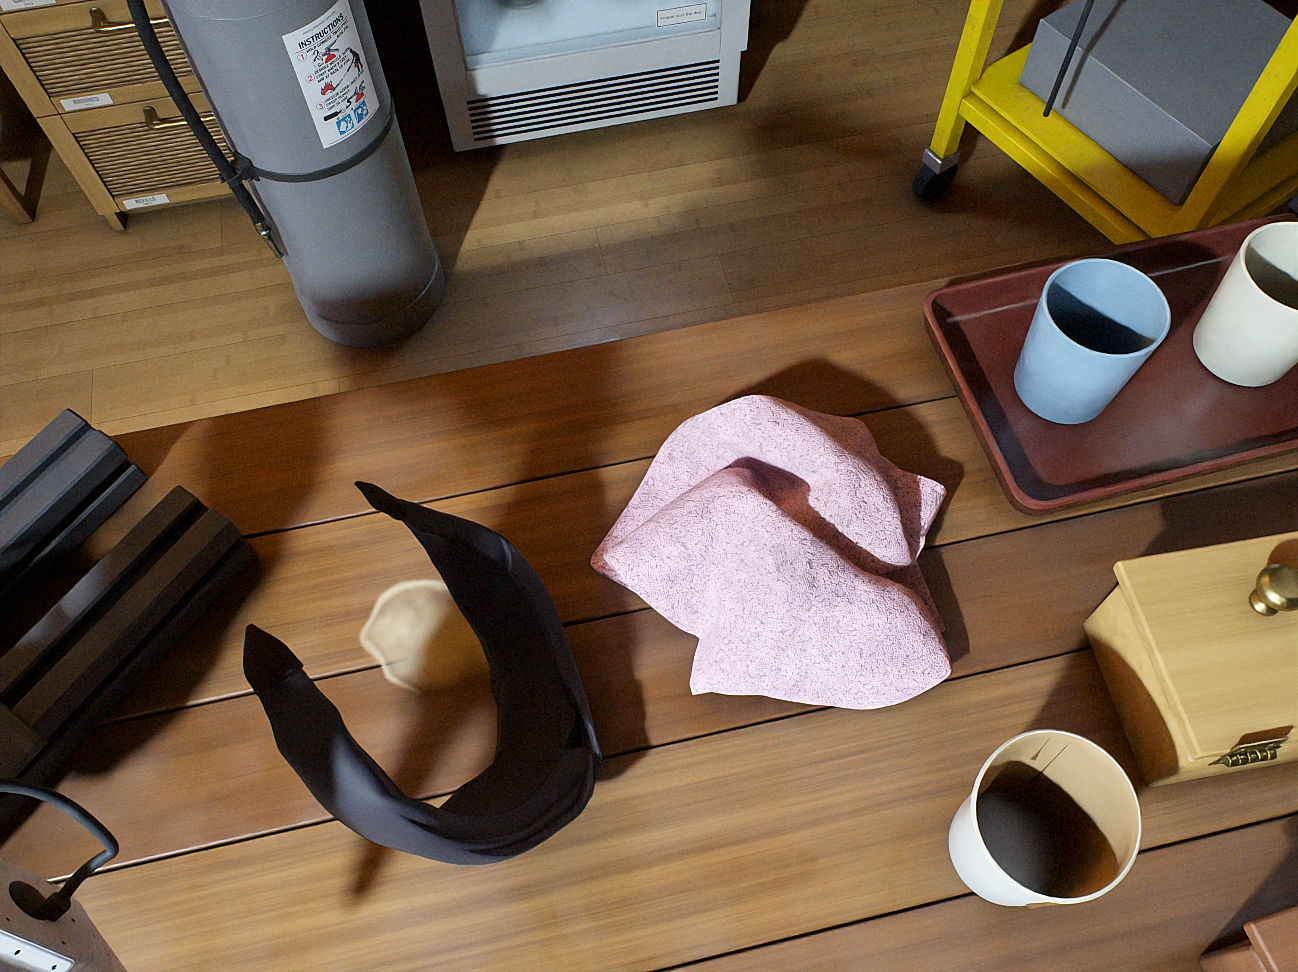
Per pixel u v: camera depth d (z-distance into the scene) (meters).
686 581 0.528
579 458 0.596
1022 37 1.833
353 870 0.491
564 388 0.619
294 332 1.551
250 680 0.393
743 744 0.517
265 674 0.394
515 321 1.555
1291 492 0.579
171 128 1.448
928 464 0.591
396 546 0.571
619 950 0.473
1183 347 0.620
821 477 0.537
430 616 0.552
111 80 1.415
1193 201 1.240
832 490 0.527
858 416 0.607
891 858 0.491
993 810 0.495
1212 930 0.474
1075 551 0.564
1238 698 0.465
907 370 0.622
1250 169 1.382
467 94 1.558
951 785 0.506
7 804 0.497
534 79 1.562
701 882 0.487
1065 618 0.546
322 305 1.470
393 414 0.612
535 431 0.605
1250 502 0.577
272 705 0.396
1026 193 1.660
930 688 0.529
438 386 0.621
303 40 1.106
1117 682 0.515
